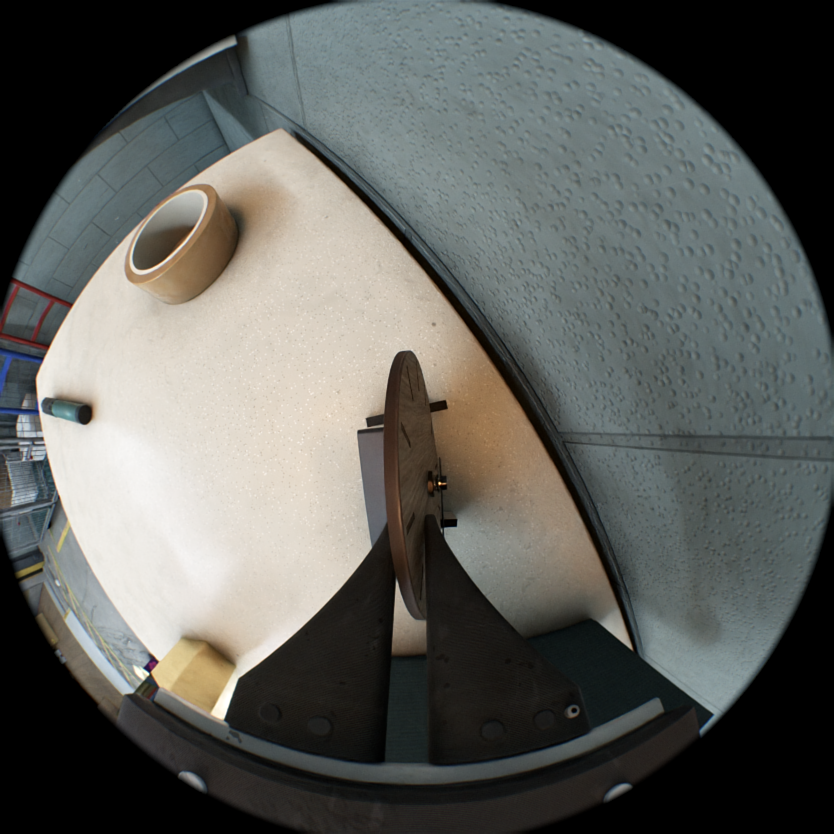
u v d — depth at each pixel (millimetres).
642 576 165
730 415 57
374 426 184
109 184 368
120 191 461
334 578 178
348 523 180
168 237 150
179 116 359
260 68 96
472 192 110
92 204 362
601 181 55
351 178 194
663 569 132
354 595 61
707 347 57
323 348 181
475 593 62
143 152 387
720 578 75
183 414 167
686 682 110
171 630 155
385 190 171
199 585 164
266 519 174
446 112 74
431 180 125
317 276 181
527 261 117
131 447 159
